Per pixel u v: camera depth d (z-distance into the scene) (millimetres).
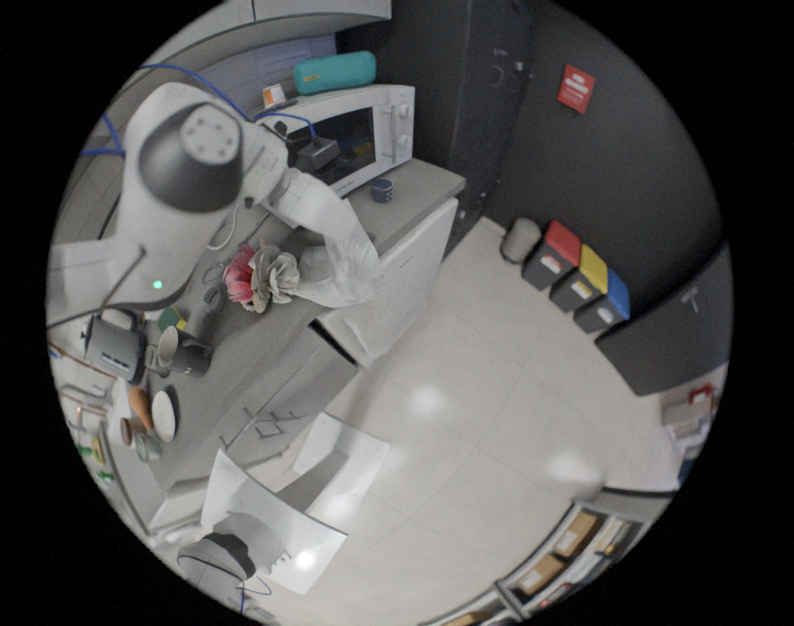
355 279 382
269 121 213
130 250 54
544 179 998
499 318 1289
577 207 935
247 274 303
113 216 152
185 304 361
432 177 539
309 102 253
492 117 578
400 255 490
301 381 550
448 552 576
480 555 521
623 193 568
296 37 197
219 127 67
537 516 609
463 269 1471
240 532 141
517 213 1373
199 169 60
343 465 783
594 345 1145
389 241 433
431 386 1113
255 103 340
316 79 286
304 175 194
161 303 108
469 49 221
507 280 1426
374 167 487
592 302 1041
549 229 1077
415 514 752
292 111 228
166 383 267
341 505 780
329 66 257
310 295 356
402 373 1152
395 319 842
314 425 1000
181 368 229
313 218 195
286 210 198
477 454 911
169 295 113
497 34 175
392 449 954
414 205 472
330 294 359
